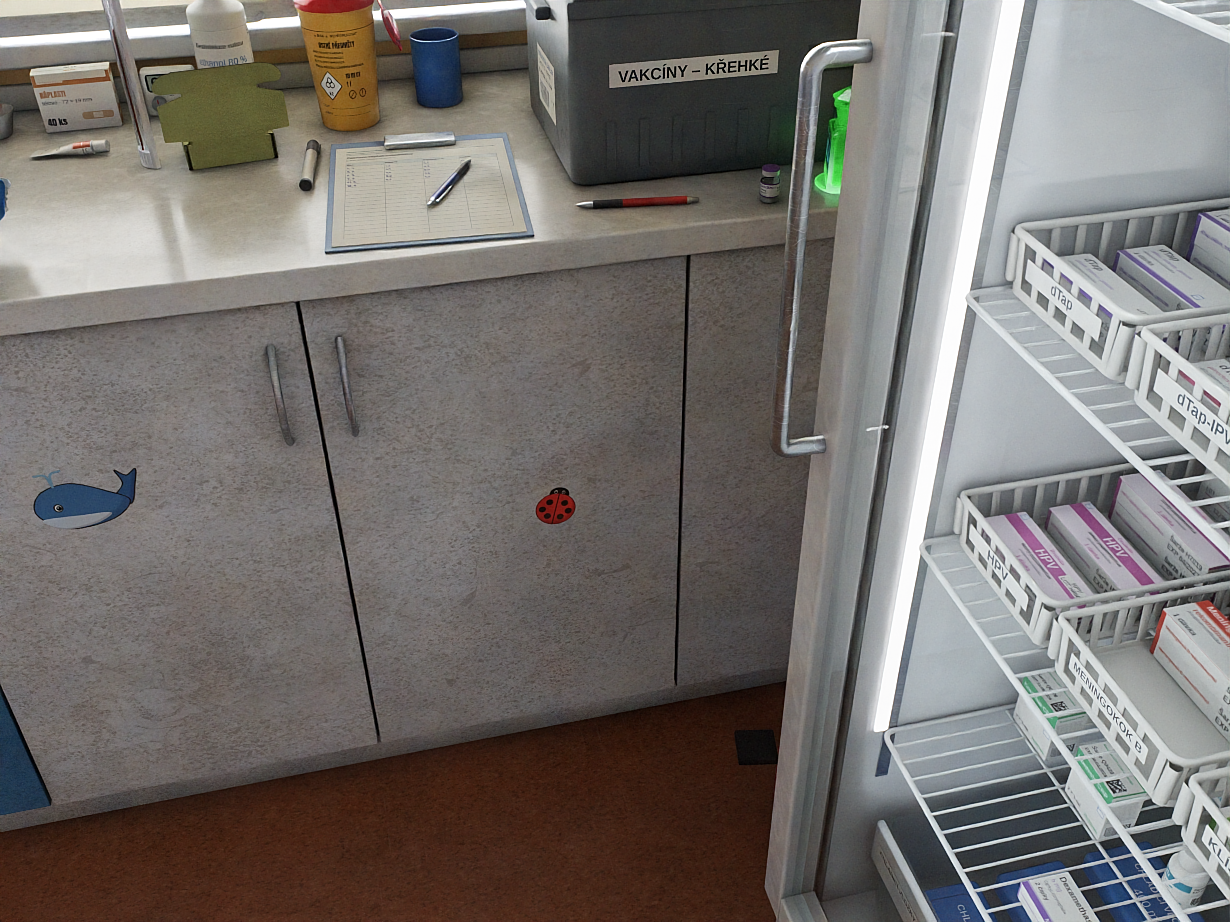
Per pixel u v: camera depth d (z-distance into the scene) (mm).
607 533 1568
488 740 1828
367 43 1505
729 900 1598
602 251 1303
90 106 1556
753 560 1660
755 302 1415
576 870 1639
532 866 1645
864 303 933
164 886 1626
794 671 1212
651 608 1667
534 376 1401
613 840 1678
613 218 1326
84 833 1698
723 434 1519
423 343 1340
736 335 1436
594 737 1831
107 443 1318
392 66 1710
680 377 1452
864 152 870
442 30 1621
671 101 1360
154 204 1370
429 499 1467
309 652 1563
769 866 1417
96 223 1329
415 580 1536
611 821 1704
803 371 1491
